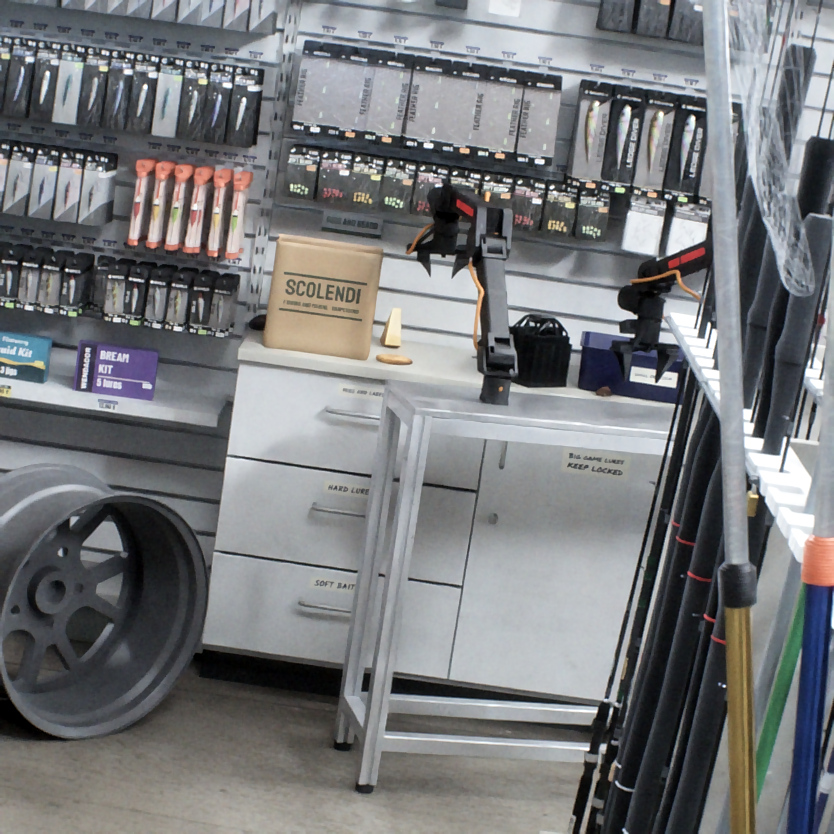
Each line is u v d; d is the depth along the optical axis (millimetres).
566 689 5603
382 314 5889
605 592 5552
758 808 3424
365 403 5478
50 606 5229
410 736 5060
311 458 5508
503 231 5143
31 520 5036
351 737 5305
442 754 5075
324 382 5471
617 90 5591
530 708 5385
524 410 5027
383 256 5859
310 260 5465
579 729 5694
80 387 5767
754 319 3370
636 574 4308
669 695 3514
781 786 3416
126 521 5370
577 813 4428
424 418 4892
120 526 5364
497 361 5044
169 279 5724
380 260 5467
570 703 5681
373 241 5853
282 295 5479
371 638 5591
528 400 5154
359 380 5468
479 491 5512
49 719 5106
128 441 5973
